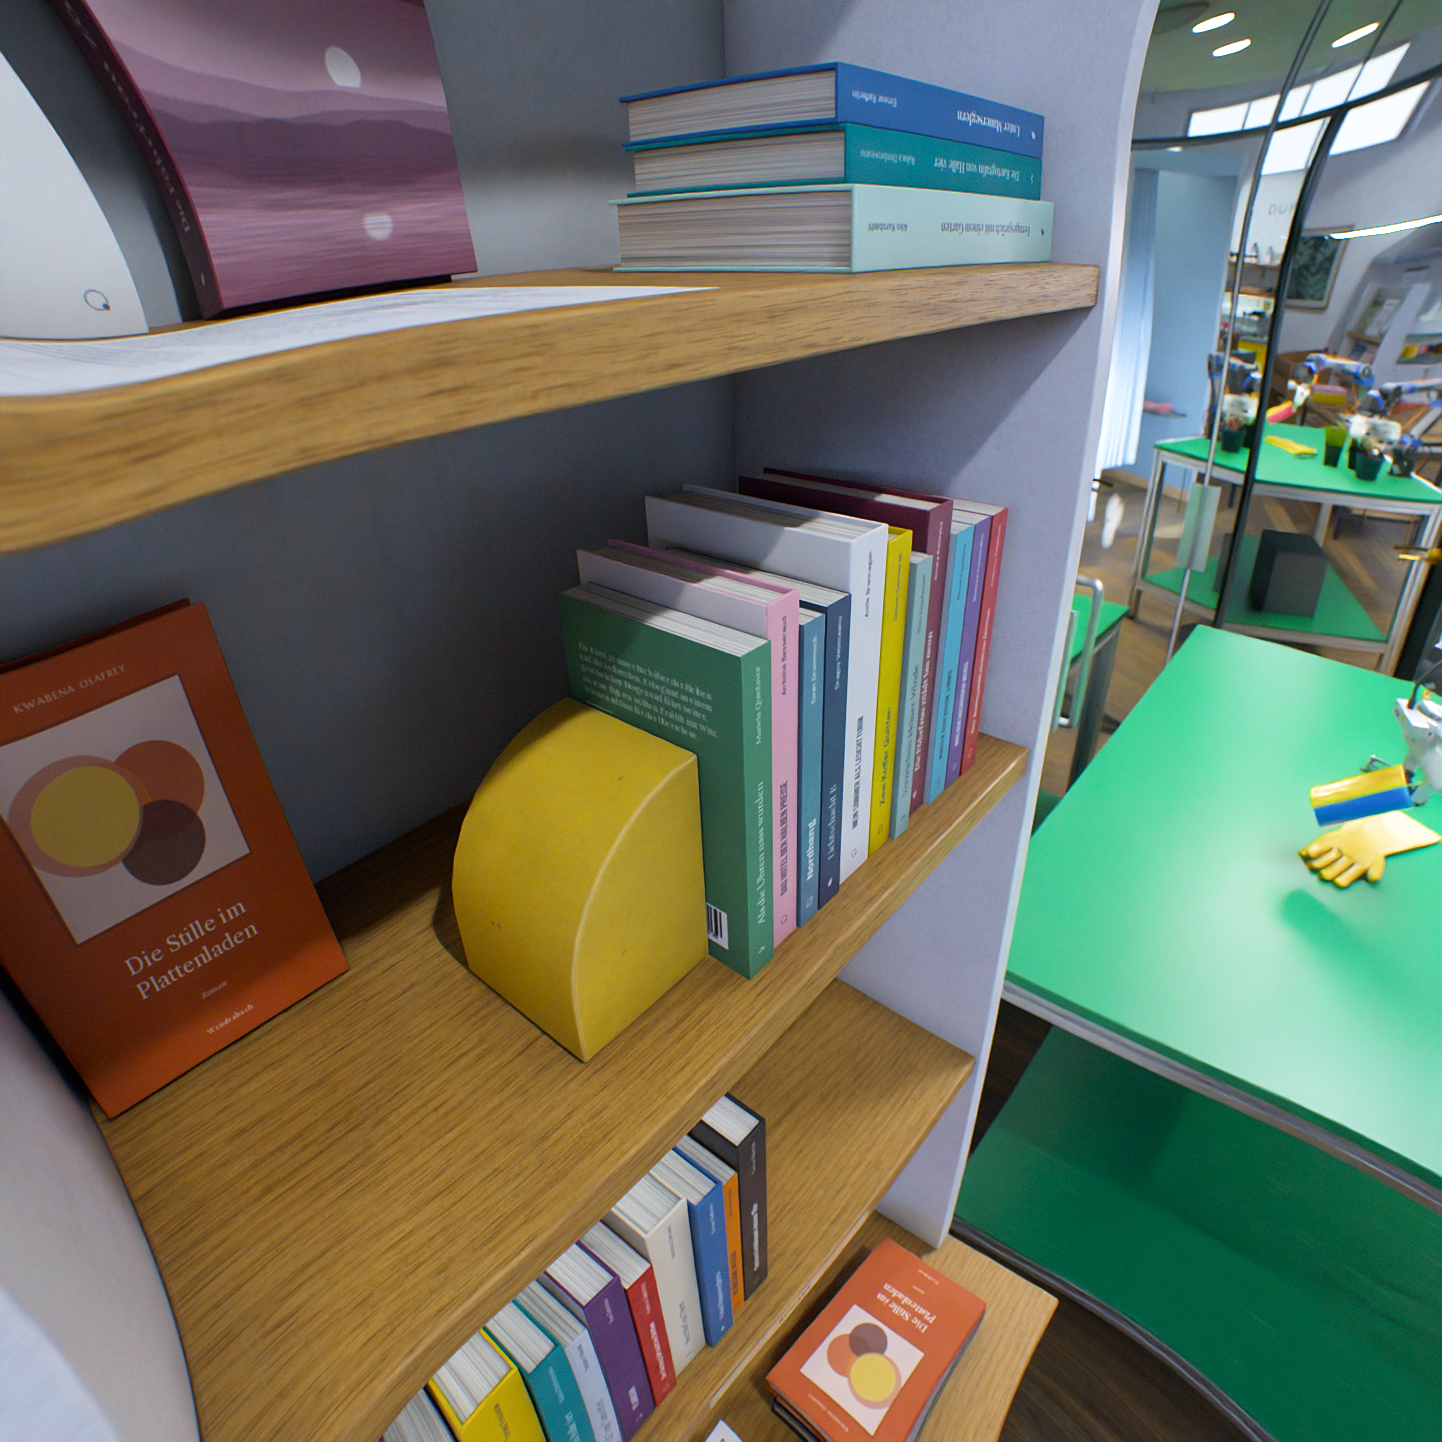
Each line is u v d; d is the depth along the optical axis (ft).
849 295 0.984
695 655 1.221
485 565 1.812
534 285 1.116
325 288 1.197
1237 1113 5.503
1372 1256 4.714
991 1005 2.532
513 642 1.932
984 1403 2.733
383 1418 0.933
